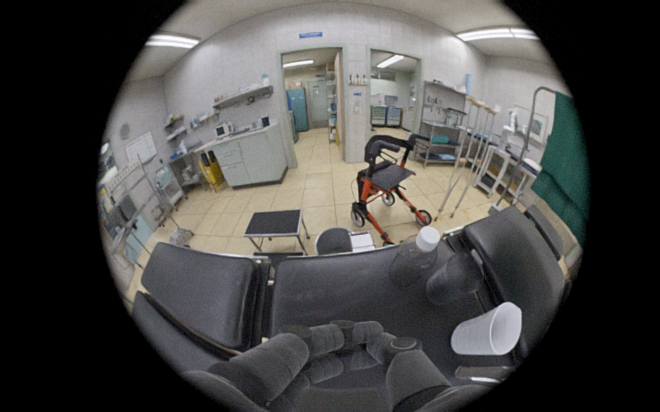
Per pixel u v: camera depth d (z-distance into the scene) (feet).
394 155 9.618
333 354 0.208
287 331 0.187
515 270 0.493
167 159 4.675
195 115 4.881
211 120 5.473
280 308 0.599
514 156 4.111
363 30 4.042
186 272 0.605
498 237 0.814
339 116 8.071
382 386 0.218
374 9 3.116
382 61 11.348
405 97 16.875
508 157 3.739
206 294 0.537
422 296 0.625
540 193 0.603
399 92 16.413
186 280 0.548
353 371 0.316
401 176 3.593
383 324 0.530
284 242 4.091
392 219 4.785
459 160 3.041
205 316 0.399
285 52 4.405
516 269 0.493
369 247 1.148
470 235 0.938
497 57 2.836
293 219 3.256
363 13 3.326
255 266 0.859
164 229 3.637
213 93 4.584
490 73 4.309
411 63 10.460
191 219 4.582
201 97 4.408
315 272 0.814
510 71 2.530
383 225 4.590
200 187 7.174
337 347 0.202
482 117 6.881
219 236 4.046
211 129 5.785
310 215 5.078
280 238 4.211
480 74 4.874
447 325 0.431
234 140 5.005
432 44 4.254
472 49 3.750
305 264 0.861
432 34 3.794
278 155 6.655
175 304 0.325
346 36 4.248
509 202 4.796
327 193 6.146
